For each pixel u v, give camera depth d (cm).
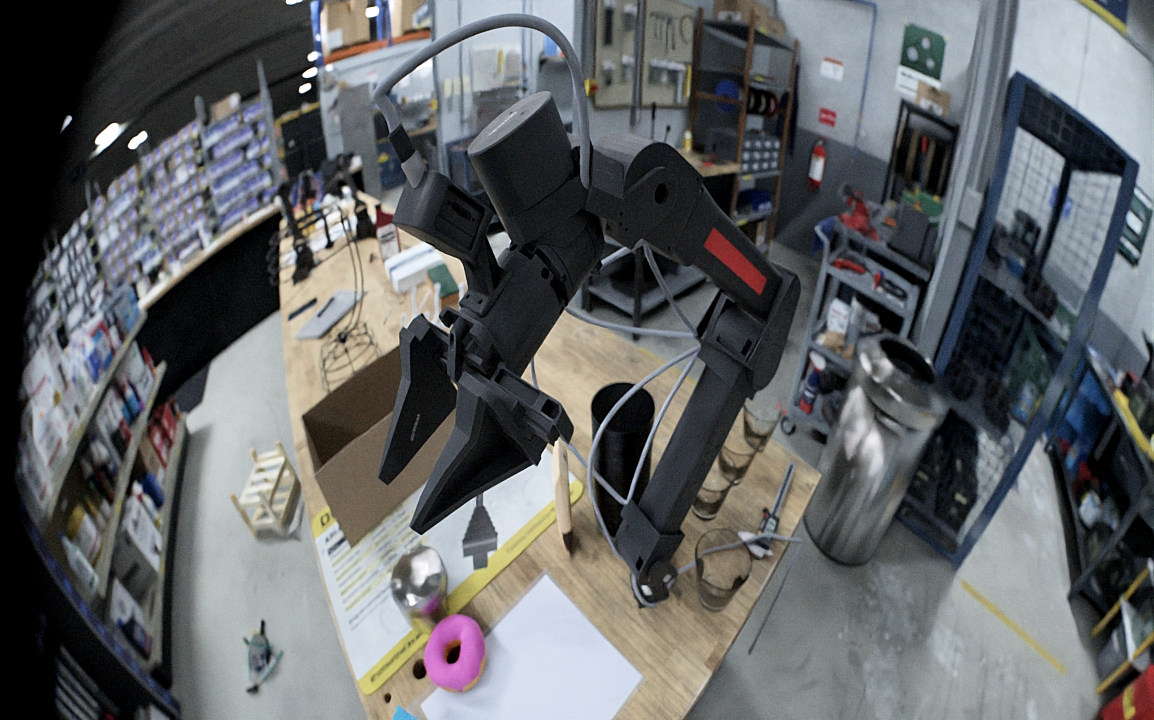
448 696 48.4
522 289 22.8
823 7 272.7
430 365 24.2
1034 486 207.2
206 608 104.2
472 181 374.5
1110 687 98.8
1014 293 107.9
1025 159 203.9
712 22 233.1
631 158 23.8
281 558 134.9
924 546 171.9
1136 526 126.4
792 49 269.6
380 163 593.8
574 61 15.8
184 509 132.7
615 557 66.8
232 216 313.7
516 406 20.0
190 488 143.7
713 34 262.6
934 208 158.5
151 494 103.2
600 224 26.4
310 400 86.5
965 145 133.6
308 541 144.4
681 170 26.4
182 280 181.5
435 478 19.8
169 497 117.7
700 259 32.8
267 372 229.8
